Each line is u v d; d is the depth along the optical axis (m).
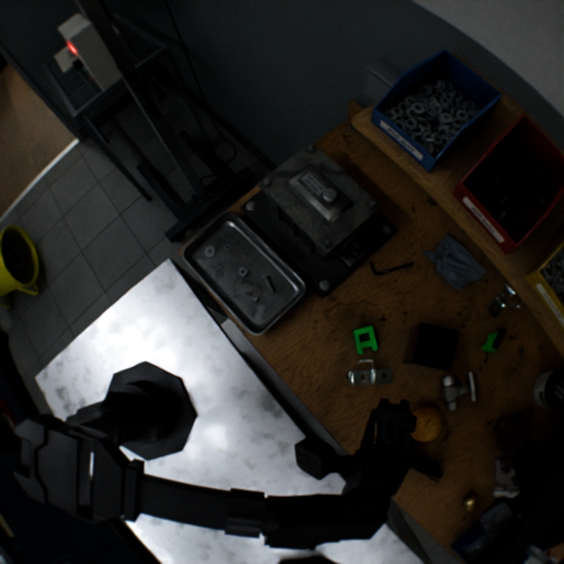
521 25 0.296
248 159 1.843
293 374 0.714
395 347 0.706
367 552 0.576
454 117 0.392
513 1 0.273
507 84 0.405
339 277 0.742
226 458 0.660
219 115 1.819
